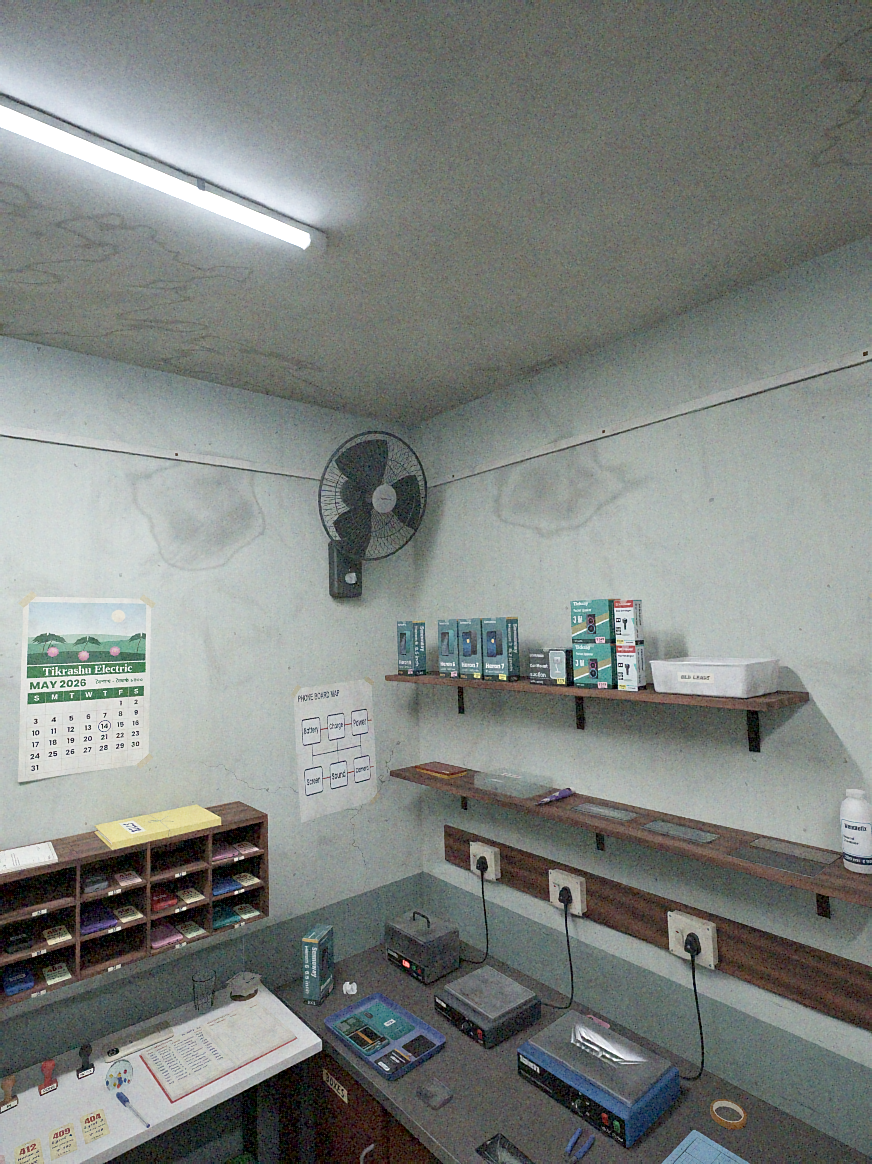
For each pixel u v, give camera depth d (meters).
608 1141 1.301
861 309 1.285
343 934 2.087
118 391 1.755
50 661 1.605
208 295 1.429
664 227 1.231
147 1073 1.479
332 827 2.088
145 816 1.694
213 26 0.794
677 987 1.558
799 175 1.097
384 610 2.284
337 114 0.936
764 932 1.395
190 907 1.591
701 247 1.302
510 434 2.022
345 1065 1.579
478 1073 1.509
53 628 1.614
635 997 1.646
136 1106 1.377
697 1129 1.325
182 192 1.046
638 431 1.670
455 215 1.176
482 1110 1.394
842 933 1.290
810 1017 1.332
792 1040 1.358
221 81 0.874
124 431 1.758
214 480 1.913
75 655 1.642
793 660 1.370
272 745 1.974
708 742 1.510
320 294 1.439
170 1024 1.662
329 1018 1.713
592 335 1.690
